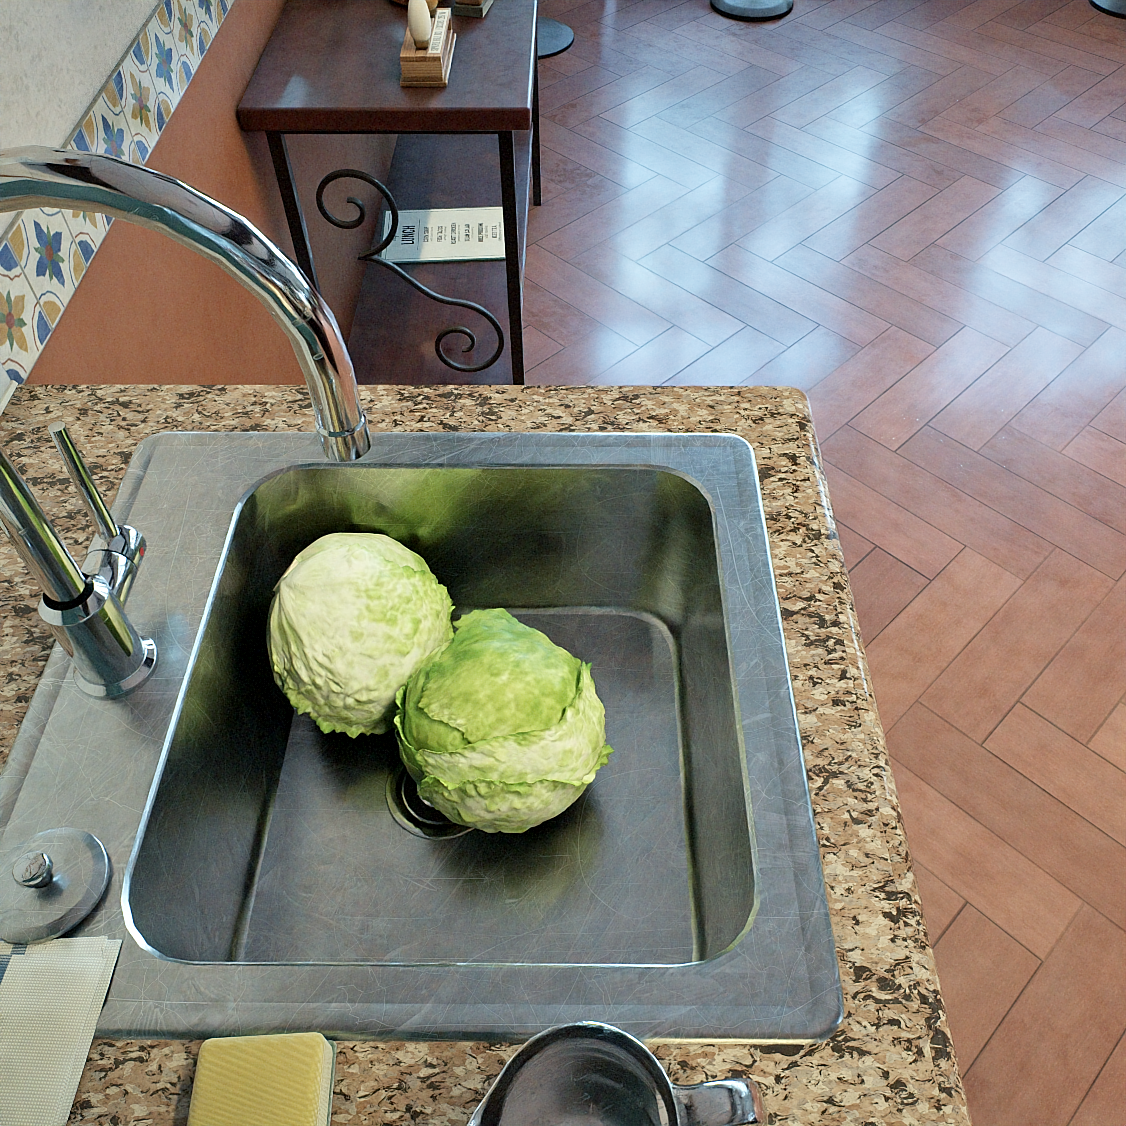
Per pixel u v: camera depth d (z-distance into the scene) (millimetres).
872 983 525
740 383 2240
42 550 547
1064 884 1495
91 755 611
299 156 1751
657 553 836
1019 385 2232
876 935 541
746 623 674
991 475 2050
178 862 623
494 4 1639
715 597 713
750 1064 500
